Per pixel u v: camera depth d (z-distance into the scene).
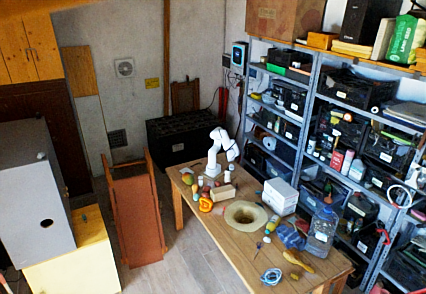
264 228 2.284
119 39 3.718
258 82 3.926
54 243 2.033
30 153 1.823
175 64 4.226
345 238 2.674
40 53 2.877
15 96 2.942
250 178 2.875
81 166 3.611
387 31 1.949
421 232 2.430
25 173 1.727
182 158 4.201
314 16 2.674
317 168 3.324
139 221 2.826
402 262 2.230
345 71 2.617
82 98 3.741
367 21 2.053
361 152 2.397
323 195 2.934
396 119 2.053
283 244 2.144
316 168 3.338
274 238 2.194
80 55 3.564
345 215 2.867
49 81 3.018
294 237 2.180
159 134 3.920
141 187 2.781
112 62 3.802
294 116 2.909
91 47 3.607
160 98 4.353
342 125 2.556
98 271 2.355
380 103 2.258
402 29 1.853
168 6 3.783
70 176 3.602
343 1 2.566
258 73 3.779
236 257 2.039
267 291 1.813
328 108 2.750
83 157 3.571
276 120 3.431
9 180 1.701
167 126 4.106
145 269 2.835
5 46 2.722
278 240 2.177
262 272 1.933
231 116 4.782
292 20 2.610
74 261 2.197
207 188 2.651
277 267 1.968
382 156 2.242
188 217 3.474
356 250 2.585
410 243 2.422
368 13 2.022
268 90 3.291
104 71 3.805
